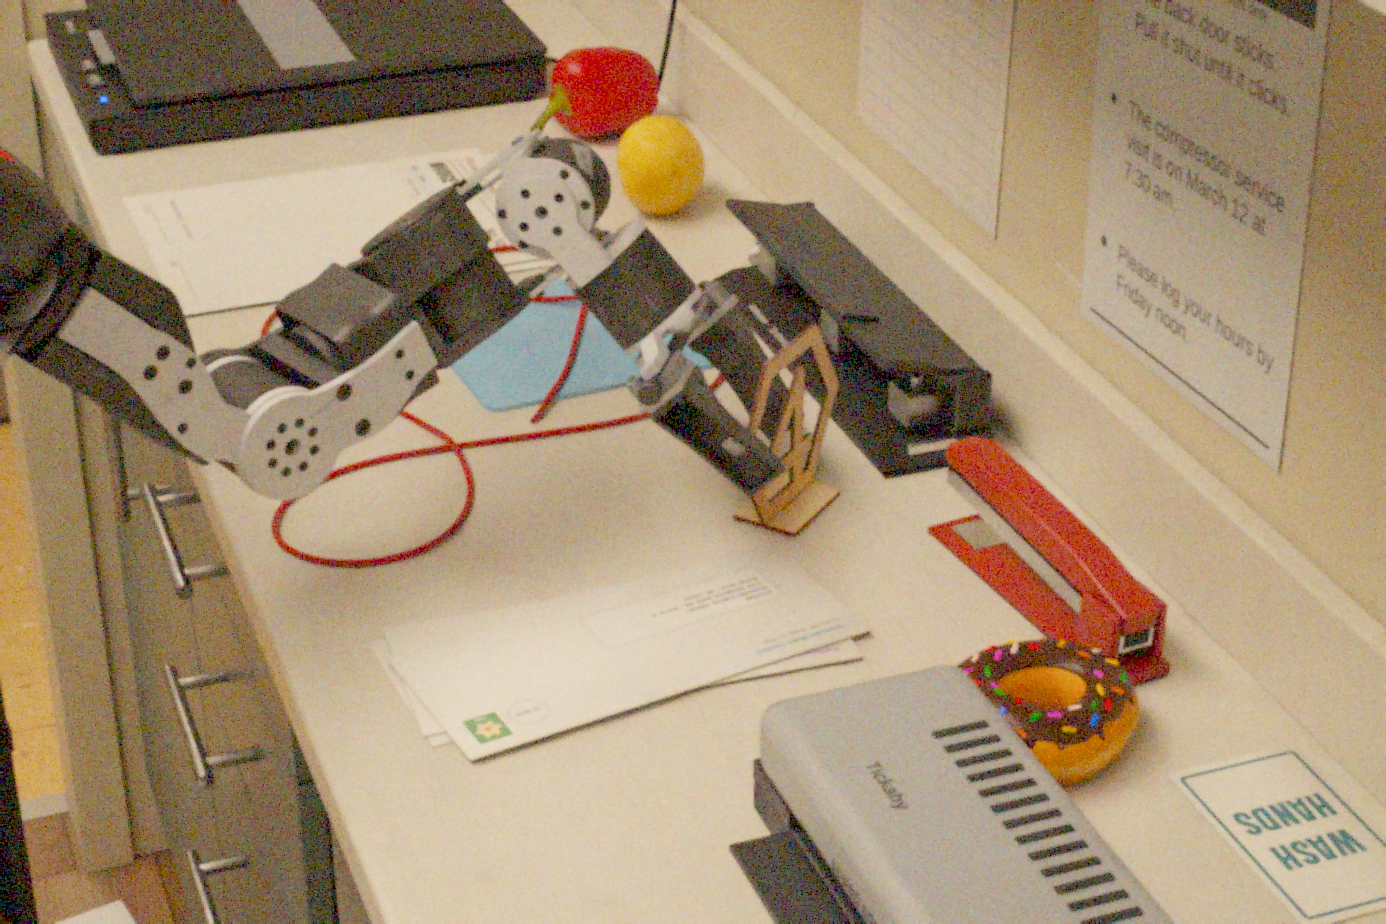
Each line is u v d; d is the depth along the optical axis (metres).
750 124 1.890
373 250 1.344
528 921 1.145
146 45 2.031
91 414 2.367
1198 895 1.164
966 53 1.561
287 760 1.550
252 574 1.407
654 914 1.150
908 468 1.509
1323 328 1.236
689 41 1.988
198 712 1.994
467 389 1.606
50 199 1.165
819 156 1.770
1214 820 1.213
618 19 2.150
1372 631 1.217
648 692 1.298
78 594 2.435
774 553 1.420
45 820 2.666
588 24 2.223
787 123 1.818
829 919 1.111
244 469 1.281
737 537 1.446
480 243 1.351
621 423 1.564
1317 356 1.245
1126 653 1.327
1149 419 1.408
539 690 1.299
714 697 1.304
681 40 2.005
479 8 2.117
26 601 3.047
